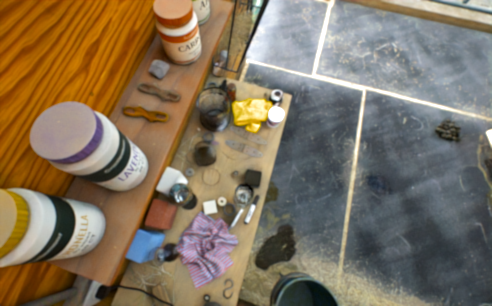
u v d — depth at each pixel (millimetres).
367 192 1838
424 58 2311
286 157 1939
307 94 2158
